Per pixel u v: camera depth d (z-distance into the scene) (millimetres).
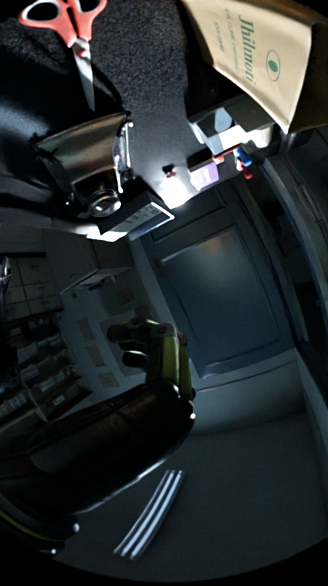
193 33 81
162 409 59
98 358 2225
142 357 148
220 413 1730
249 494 711
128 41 82
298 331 1343
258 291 1427
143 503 881
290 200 475
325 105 92
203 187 555
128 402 59
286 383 1474
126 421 53
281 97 86
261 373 1557
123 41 80
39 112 131
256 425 1589
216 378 1723
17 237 1677
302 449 912
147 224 615
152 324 108
